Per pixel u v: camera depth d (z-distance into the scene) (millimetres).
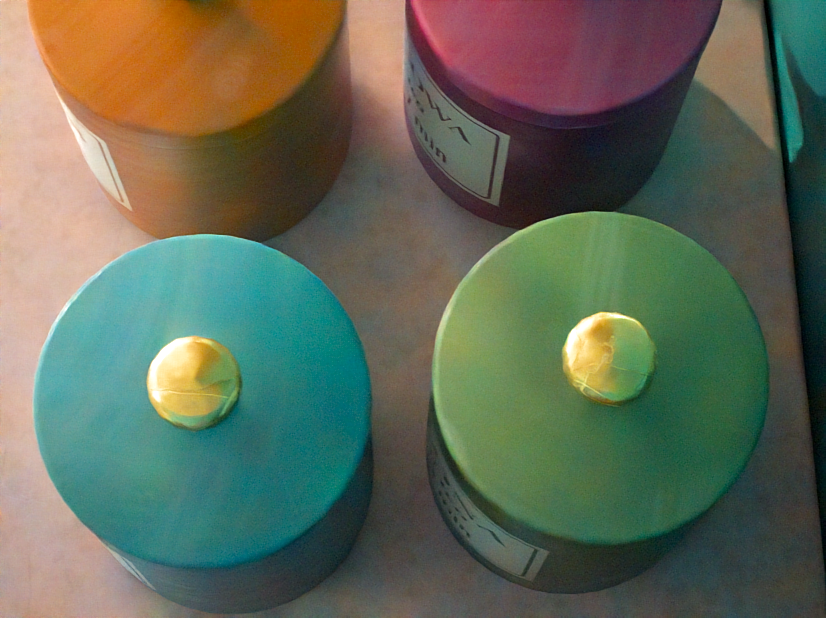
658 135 582
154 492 506
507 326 515
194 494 506
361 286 630
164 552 503
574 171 576
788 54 631
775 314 629
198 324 515
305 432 509
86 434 509
